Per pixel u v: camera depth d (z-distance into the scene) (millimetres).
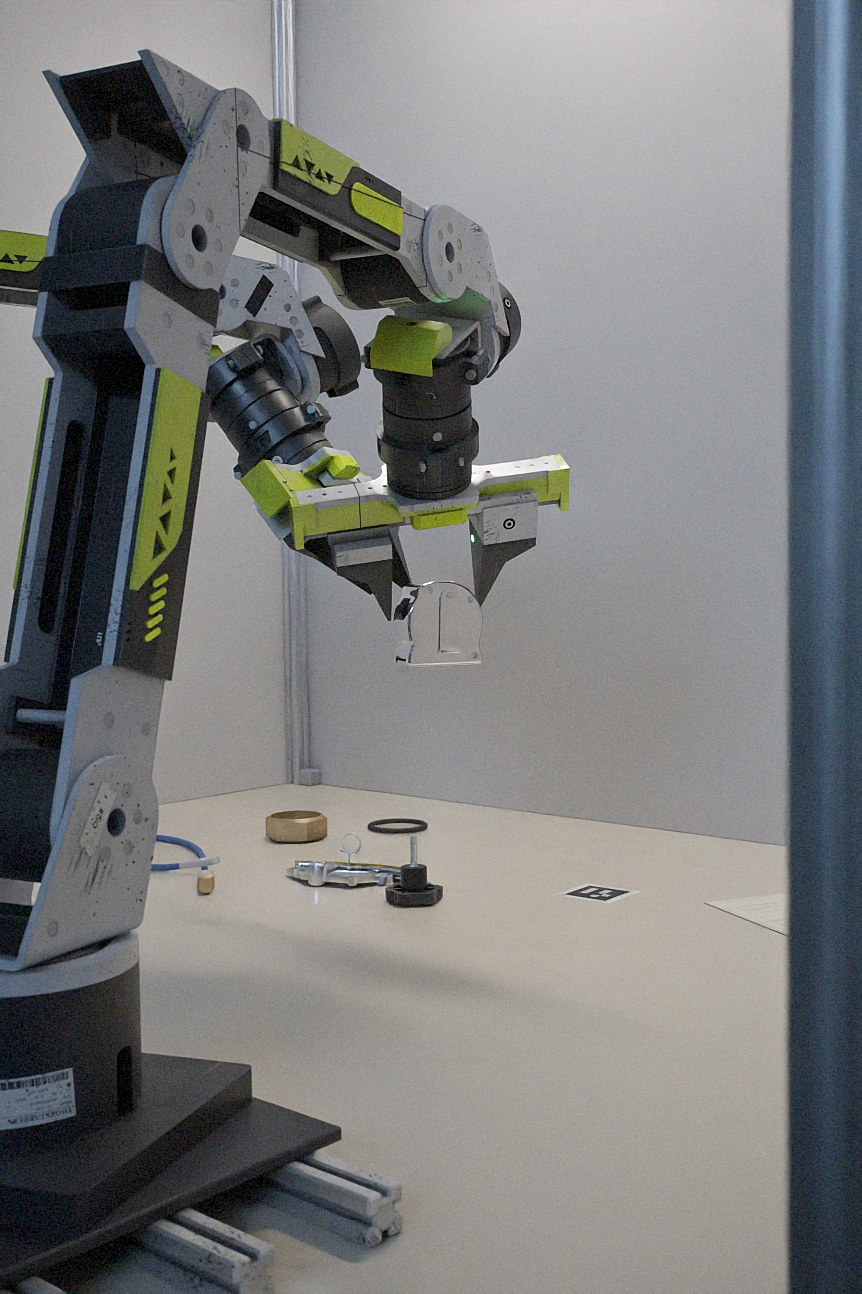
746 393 1352
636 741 1453
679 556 1409
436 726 1626
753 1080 757
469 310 934
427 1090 748
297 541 958
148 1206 559
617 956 990
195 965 982
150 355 641
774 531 1341
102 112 678
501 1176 644
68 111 674
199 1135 618
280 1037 833
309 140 738
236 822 1508
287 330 1044
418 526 950
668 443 1410
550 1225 597
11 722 639
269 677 1737
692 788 1413
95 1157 568
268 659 1735
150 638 637
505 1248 578
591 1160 660
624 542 1449
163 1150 590
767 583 1349
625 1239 584
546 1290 545
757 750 1365
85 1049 589
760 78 1326
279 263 1721
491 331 936
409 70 1599
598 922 1082
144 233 639
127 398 689
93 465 685
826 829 279
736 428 1361
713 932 1050
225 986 933
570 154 1466
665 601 1422
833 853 281
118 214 648
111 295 668
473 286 902
